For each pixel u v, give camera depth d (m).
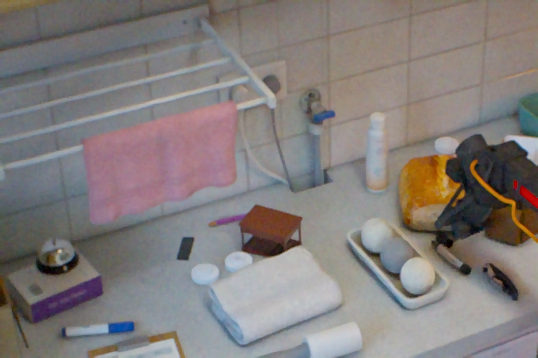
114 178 2.163
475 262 2.577
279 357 2.292
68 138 2.479
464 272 2.535
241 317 2.348
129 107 2.209
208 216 2.689
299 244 2.605
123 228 2.652
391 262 2.499
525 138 2.851
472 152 2.384
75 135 2.483
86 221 2.598
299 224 2.579
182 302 2.466
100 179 2.144
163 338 2.377
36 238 2.561
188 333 2.396
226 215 2.693
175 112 2.567
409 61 2.791
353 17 2.658
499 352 2.513
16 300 2.450
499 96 2.974
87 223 2.601
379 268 2.553
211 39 2.403
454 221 2.456
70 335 2.377
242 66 2.315
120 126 2.522
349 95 2.759
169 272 2.539
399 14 2.712
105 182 2.151
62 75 2.291
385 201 2.741
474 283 2.524
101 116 2.189
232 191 2.739
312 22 2.615
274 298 2.396
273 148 2.733
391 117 2.848
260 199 2.740
